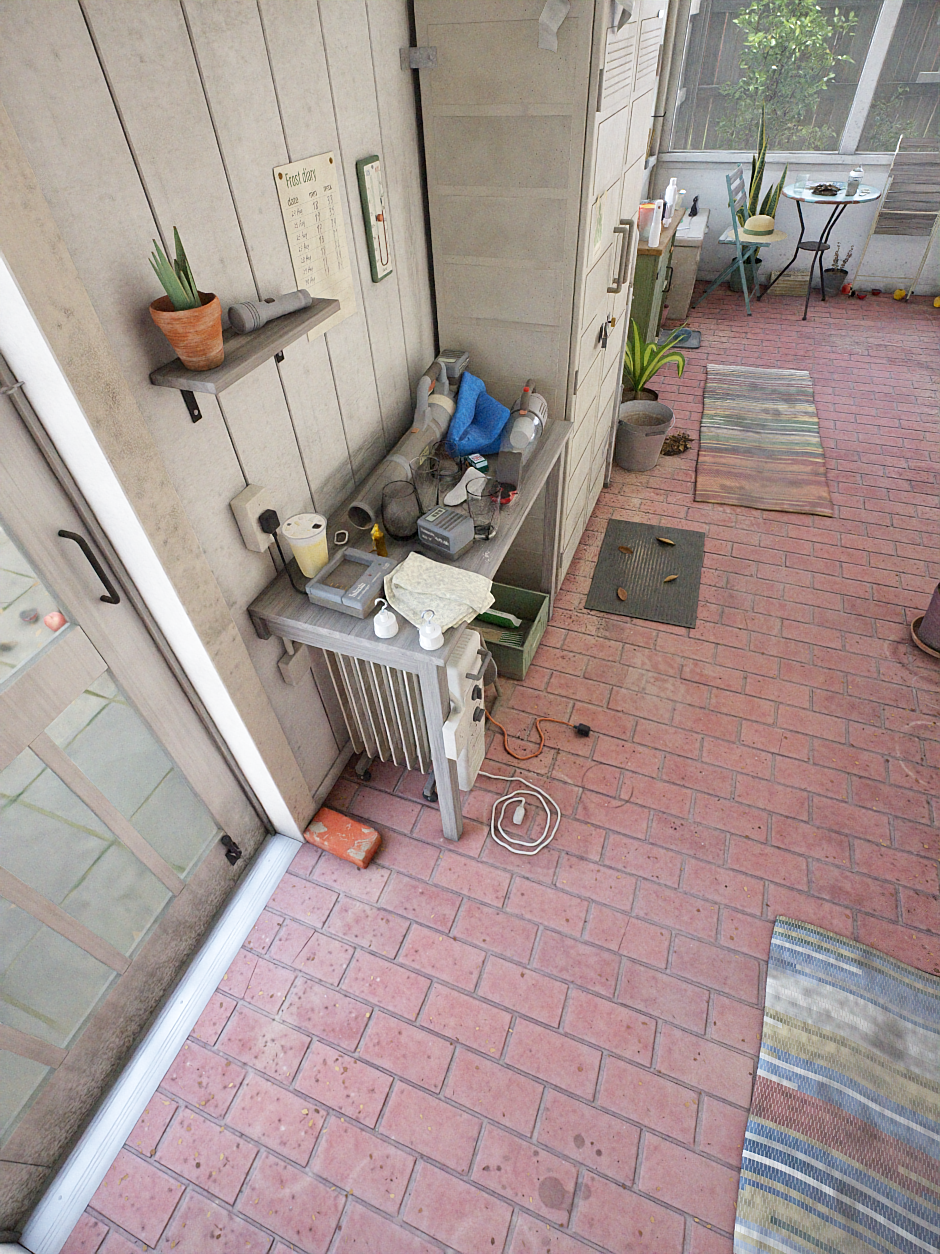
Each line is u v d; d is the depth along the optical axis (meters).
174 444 1.035
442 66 1.393
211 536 1.167
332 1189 1.258
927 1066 1.355
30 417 0.876
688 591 2.453
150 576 1.075
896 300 4.564
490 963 1.542
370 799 1.875
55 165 0.762
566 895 1.651
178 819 1.433
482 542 1.437
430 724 1.375
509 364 1.814
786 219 4.603
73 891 1.191
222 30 0.937
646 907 1.620
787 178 4.444
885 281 4.497
